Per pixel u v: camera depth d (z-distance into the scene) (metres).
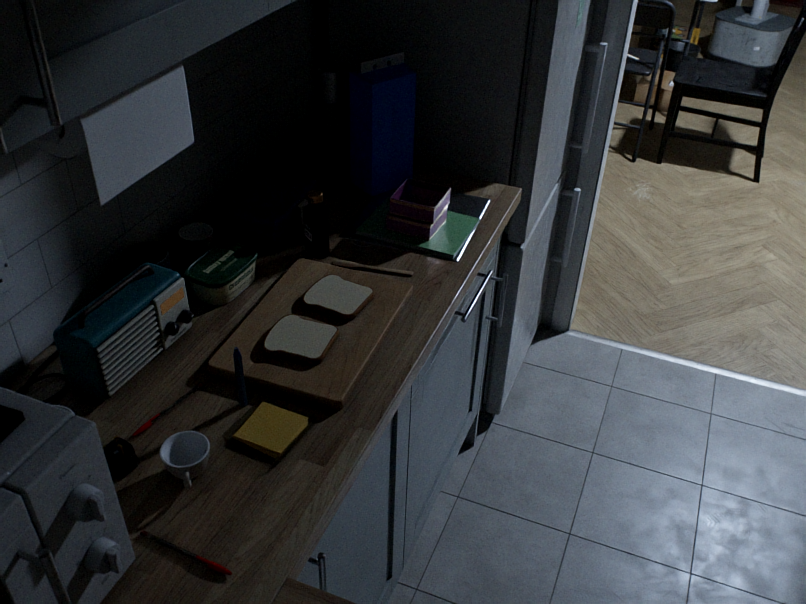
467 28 1.840
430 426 1.830
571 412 2.586
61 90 0.834
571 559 2.128
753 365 2.806
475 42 1.851
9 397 0.892
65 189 1.321
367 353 1.357
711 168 4.069
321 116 1.850
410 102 1.778
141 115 1.089
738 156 4.196
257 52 1.776
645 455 2.442
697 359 2.824
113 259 1.485
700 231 3.550
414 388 1.566
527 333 2.633
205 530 1.079
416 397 1.600
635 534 2.201
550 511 2.257
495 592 2.040
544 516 2.242
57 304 1.372
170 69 1.128
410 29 1.894
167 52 0.982
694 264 3.328
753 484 2.360
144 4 0.932
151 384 1.310
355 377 1.308
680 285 3.198
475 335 2.066
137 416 1.249
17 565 0.804
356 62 1.998
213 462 1.177
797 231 3.579
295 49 1.954
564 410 2.593
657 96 4.206
